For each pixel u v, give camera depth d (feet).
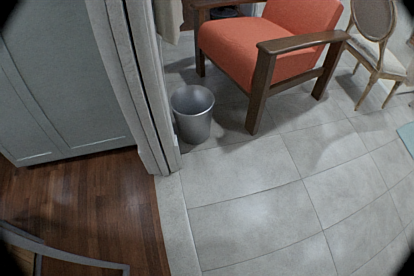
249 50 3.006
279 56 3.004
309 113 4.218
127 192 3.156
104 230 2.733
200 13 3.568
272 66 2.637
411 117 4.305
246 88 3.218
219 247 2.666
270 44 2.497
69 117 2.543
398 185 3.033
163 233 2.774
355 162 3.451
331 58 3.573
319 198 3.064
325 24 3.026
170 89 4.626
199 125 3.255
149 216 2.933
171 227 2.830
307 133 3.888
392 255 2.170
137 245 2.640
